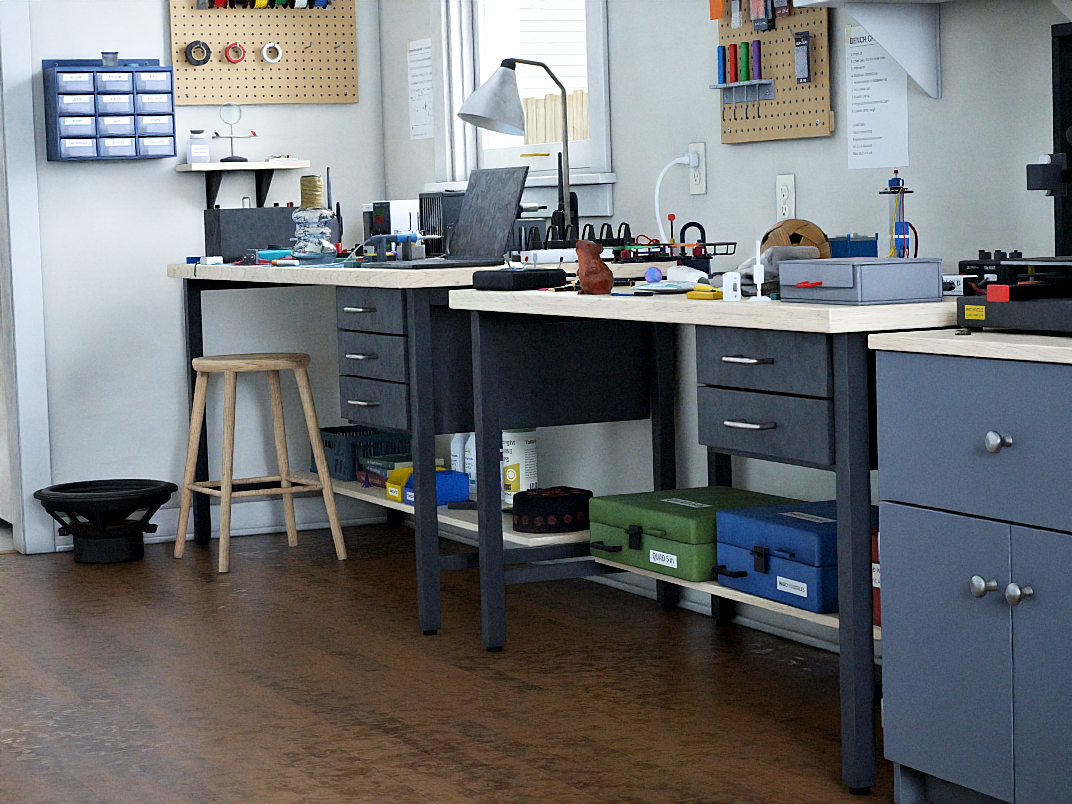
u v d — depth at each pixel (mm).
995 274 3948
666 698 4449
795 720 4225
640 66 5510
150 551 6644
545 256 5244
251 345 6911
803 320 3644
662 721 4252
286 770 3969
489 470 4931
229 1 6773
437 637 5162
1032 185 3591
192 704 4533
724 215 5194
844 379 3623
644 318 4130
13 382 6637
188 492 6467
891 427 3534
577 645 5015
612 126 5661
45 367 6645
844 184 4741
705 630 5142
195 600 5766
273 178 6908
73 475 6714
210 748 4151
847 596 3654
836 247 4536
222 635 5271
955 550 3402
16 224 6586
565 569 5025
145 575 6198
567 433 6000
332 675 4774
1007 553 3288
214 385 6872
